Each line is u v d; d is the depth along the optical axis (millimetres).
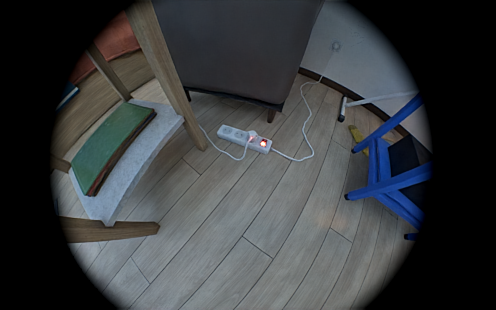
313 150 465
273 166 433
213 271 276
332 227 323
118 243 288
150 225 292
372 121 581
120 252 274
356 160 441
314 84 745
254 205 369
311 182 401
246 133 458
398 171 223
